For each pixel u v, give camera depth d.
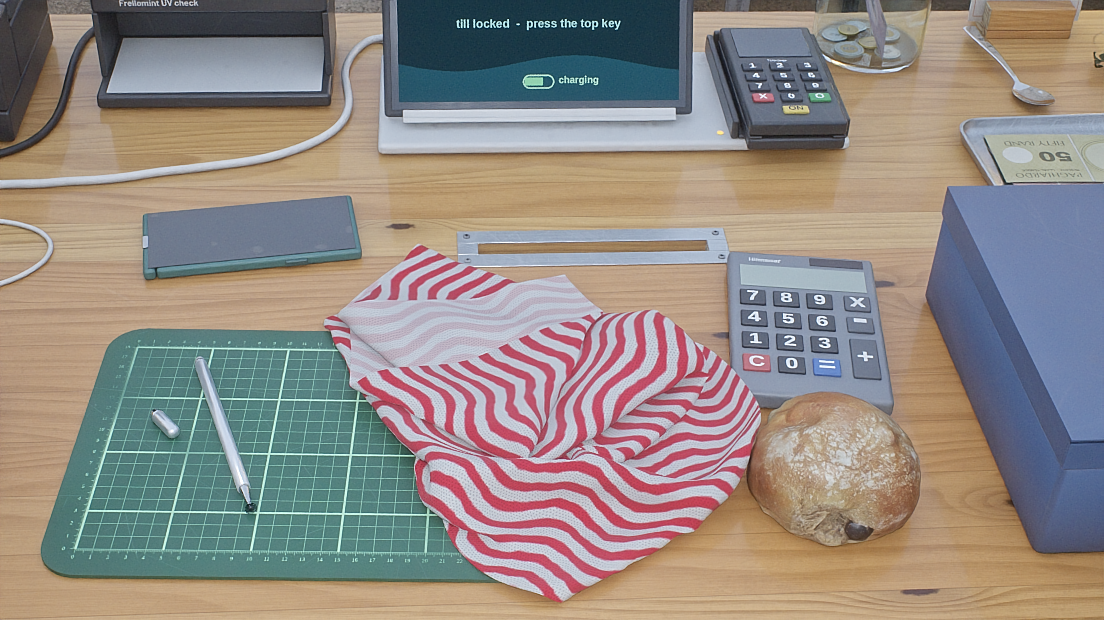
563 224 1.151
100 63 1.265
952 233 1.028
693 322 1.063
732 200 1.183
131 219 1.138
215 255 1.090
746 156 1.234
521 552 0.882
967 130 1.264
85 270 1.087
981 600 0.872
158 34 1.327
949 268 1.035
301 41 1.330
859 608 0.864
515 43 1.225
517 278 1.096
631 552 0.878
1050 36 1.408
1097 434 0.844
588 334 1.022
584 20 1.226
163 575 0.863
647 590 0.870
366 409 0.977
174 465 0.932
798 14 1.431
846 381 0.994
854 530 0.889
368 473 0.932
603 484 0.895
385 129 1.226
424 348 1.004
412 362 0.993
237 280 1.084
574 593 0.862
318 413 0.973
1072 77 1.354
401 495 0.918
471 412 0.950
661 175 1.208
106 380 0.991
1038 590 0.879
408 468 0.936
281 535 0.889
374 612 0.851
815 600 0.868
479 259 1.111
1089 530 0.887
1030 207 1.019
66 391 0.986
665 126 1.243
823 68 1.266
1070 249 0.982
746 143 1.213
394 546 0.886
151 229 1.112
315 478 0.927
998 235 0.992
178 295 1.068
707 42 1.326
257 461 0.937
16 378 0.994
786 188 1.199
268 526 0.895
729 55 1.280
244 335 1.031
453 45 1.222
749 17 1.423
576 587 0.860
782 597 0.869
